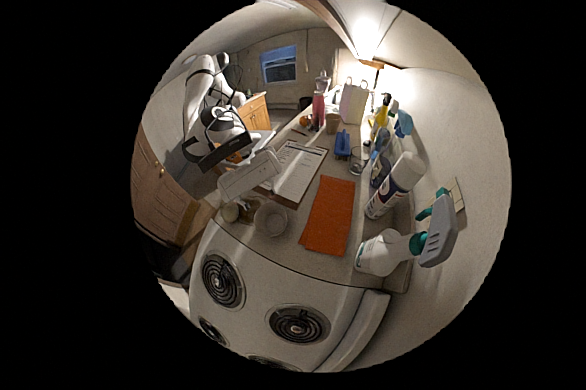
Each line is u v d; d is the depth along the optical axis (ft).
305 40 4.259
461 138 0.350
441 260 0.188
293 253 0.960
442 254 0.186
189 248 2.555
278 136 1.984
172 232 1.913
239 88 8.166
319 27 3.078
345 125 2.274
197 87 0.404
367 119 2.566
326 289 0.766
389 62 1.232
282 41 4.299
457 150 0.408
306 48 4.887
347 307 0.640
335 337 0.393
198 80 0.352
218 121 0.578
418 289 0.372
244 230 1.040
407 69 1.017
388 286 0.655
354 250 0.987
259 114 5.349
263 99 5.084
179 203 2.615
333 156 1.698
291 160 1.611
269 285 0.746
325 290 0.760
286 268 0.870
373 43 0.421
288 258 0.928
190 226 3.228
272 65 6.537
